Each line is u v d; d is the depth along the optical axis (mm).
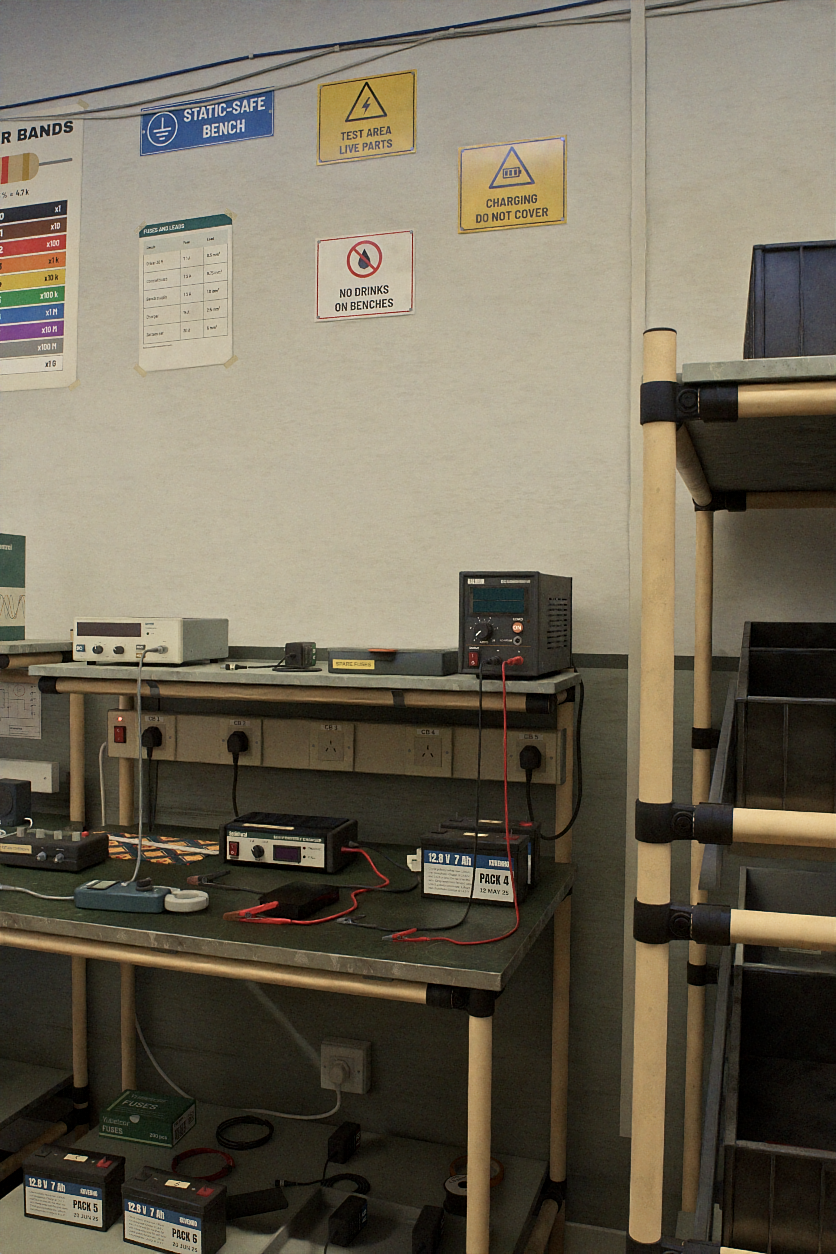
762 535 1723
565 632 1723
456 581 1883
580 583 1815
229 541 2020
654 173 1768
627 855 1784
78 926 1406
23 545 2066
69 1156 1635
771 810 868
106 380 2100
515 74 1838
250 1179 1749
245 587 2010
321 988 1307
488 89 1854
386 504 1922
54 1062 2160
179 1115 1874
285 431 1981
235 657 2018
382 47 1914
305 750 1869
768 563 1720
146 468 2074
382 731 1824
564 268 1817
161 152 2055
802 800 878
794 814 856
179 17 2043
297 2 1965
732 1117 927
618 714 1798
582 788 1818
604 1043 1811
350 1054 1915
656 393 876
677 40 1752
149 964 1382
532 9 1827
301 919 1435
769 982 1247
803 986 1235
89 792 2123
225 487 2021
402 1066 1925
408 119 1898
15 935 1447
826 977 1226
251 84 1996
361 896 1554
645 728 887
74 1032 2087
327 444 1956
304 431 1969
